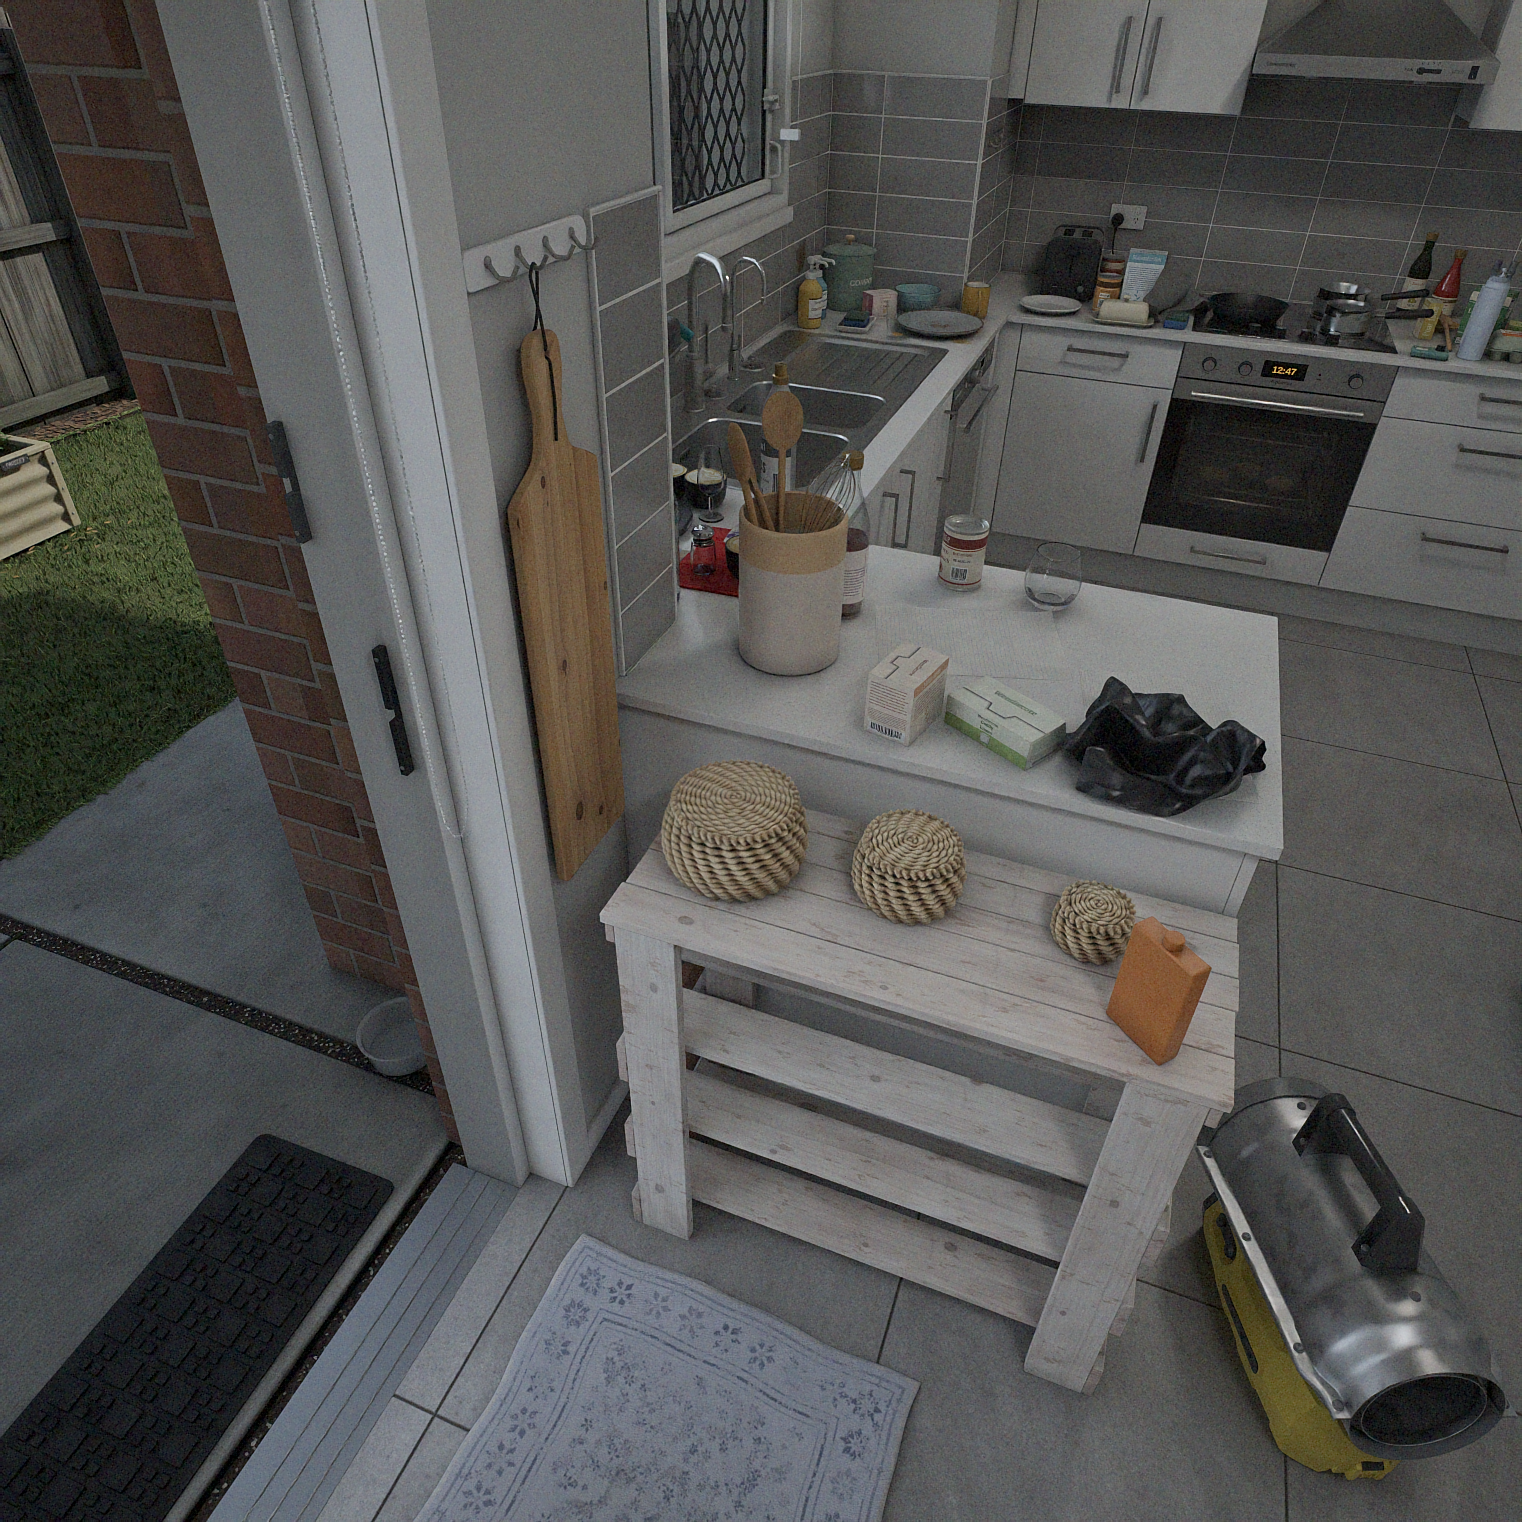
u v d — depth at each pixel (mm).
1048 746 1418
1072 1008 1257
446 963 1532
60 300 4843
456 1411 1571
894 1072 1479
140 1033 2116
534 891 1455
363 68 870
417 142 915
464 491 1094
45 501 3896
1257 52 2869
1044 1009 1255
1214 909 1404
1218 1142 1690
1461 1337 1331
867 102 3142
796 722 1493
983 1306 1618
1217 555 3508
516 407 1169
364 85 877
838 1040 1522
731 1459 1521
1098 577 3789
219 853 2551
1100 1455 1539
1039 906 1395
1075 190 3611
